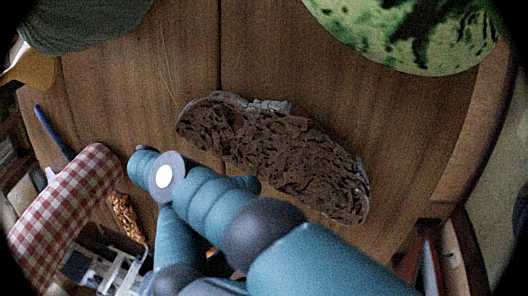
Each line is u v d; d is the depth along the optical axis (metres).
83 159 0.211
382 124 0.173
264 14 0.148
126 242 1.924
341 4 0.080
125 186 0.277
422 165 0.183
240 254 0.052
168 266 0.058
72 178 0.189
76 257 1.772
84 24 0.106
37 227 0.134
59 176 0.184
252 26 0.154
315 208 0.213
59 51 0.116
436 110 0.156
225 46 0.165
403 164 0.187
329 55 0.155
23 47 0.155
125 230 0.318
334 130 0.182
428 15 0.064
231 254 0.053
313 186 0.200
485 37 0.064
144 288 1.737
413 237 1.200
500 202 0.654
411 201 0.206
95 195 0.204
